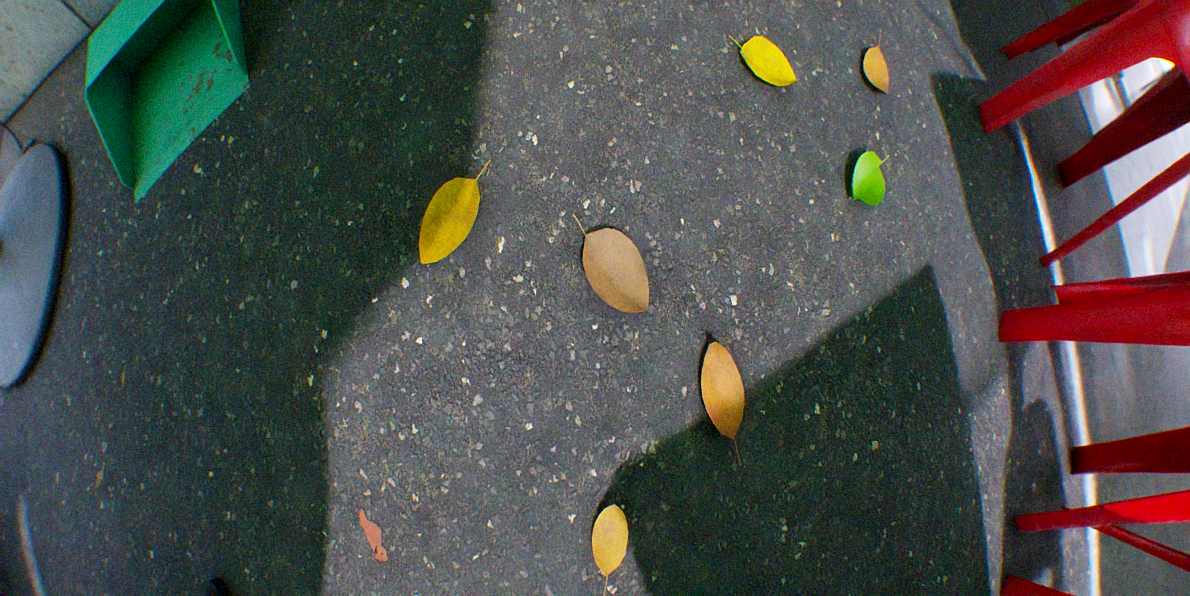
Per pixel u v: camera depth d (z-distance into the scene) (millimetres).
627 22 538
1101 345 597
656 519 451
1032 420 531
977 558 481
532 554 434
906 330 518
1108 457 443
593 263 476
